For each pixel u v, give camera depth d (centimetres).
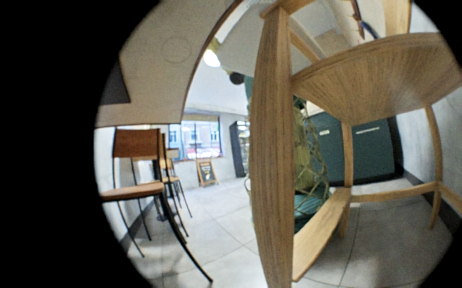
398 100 12.8
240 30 13.4
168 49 8.3
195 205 116.8
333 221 21.9
